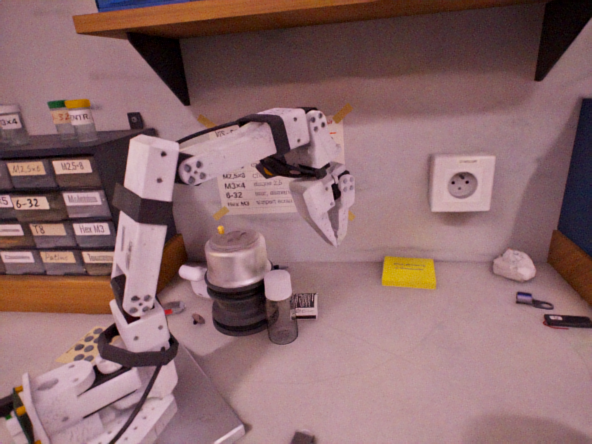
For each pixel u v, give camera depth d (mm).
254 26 465
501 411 342
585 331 431
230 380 402
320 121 368
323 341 448
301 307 505
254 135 333
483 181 513
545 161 530
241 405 370
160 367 315
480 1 409
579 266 494
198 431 331
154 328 312
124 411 357
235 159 321
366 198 588
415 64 507
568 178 526
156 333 314
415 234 599
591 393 353
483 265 585
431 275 551
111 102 589
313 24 493
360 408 356
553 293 503
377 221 600
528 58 485
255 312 472
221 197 621
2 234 526
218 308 487
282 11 372
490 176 510
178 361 416
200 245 666
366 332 458
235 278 445
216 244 446
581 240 497
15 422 275
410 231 599
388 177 571
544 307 474
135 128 593
